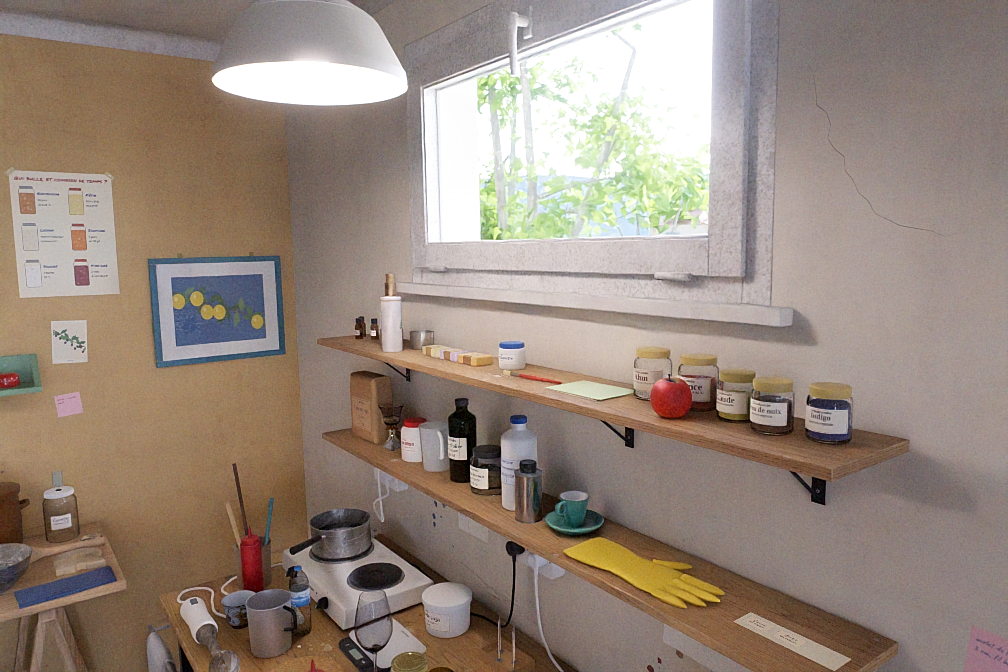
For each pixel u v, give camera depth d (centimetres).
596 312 148.4
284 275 289.3
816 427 96.7
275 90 140.3
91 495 254.9
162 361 263.4
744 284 119.0
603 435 150.0
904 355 99.0
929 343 96.2
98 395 253.4
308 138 266.3
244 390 283.9
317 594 192.1
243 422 284.8
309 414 291.1
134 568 265.6
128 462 261.2
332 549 204.6
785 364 114.0
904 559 101.5
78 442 251.0
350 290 247.6
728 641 102.8
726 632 105.2
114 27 243.2
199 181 267.0
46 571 216.7
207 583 207.0
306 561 206.2
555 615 168.9
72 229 244.2
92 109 244.6
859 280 103.2
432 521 214.1
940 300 94.7
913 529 100.1
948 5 90.9
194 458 274.8
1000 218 88.3
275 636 168.3
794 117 109.1
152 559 269.0
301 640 176.0
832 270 106.4
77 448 251.0
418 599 190.6
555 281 158.3
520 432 153.7
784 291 113.0
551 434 164.1
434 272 200.5
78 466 251.7
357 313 244.6
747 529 122.7
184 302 267.1
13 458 240.0
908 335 98.4
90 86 243.6
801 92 107.9
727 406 108.2
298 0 115.0
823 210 106.7
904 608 102.1
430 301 203.6
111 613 262.3
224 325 276.4
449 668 155.6
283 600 176.3
